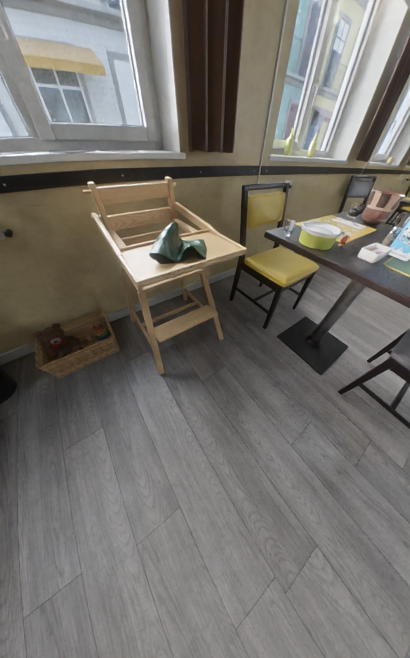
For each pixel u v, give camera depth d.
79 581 0.532
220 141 0.903
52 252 0.883
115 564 0.565
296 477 0.754
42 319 1.053
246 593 0.535
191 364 1.123
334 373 1.119
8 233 0.679
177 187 1.040
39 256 0.861
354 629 0.481
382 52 1.282
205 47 0.643
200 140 0.870
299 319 1.453
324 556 0.594
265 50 0.846
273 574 0.565
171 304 1.514
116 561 0.570
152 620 0.489
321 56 1.174
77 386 0.990
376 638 0.467
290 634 0.478
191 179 1.057
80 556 0.571
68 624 0.471
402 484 0.739
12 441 0.790
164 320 1.380
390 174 2.655
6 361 1.059
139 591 0.528
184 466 0.767
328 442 0.851
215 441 0.839
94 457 0.771
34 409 0.892
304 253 0.662
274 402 0.979
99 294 1.172
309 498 0.706
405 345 0.724
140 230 1.072
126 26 0.689
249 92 0.932
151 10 0.662
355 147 1.752
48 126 0.732
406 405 0.987
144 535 0.618
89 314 1.218
